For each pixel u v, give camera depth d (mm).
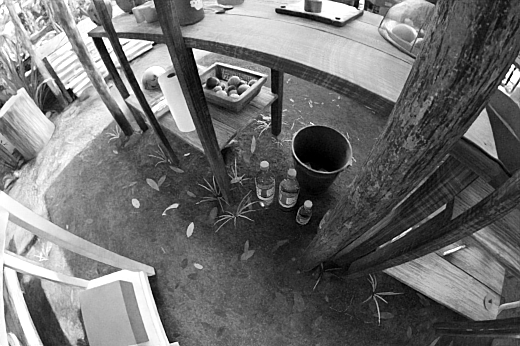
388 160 206
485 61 75
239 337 744
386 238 503
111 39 551
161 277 892
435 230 334
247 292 859
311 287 855
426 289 566
